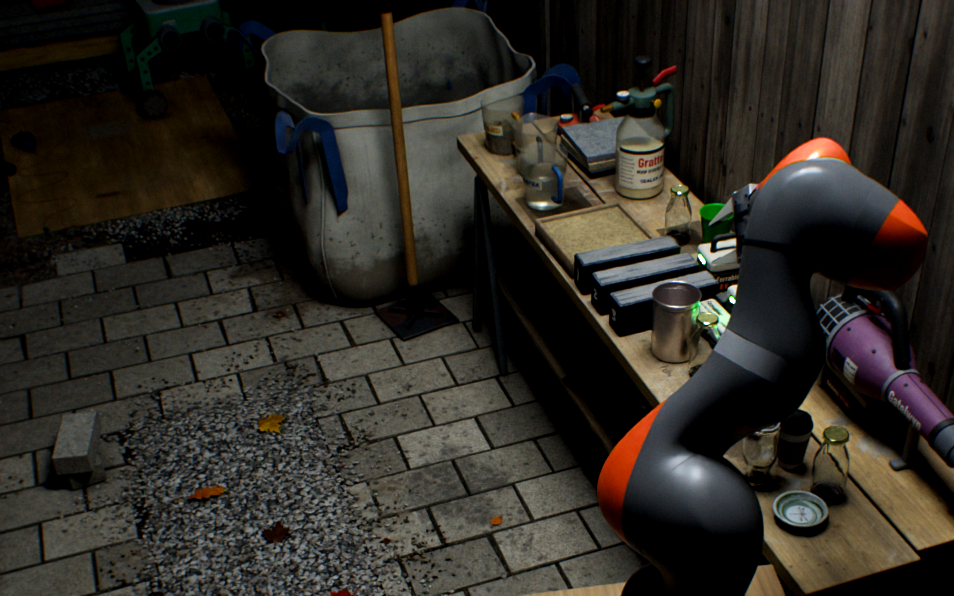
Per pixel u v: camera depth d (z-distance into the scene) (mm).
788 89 2651
